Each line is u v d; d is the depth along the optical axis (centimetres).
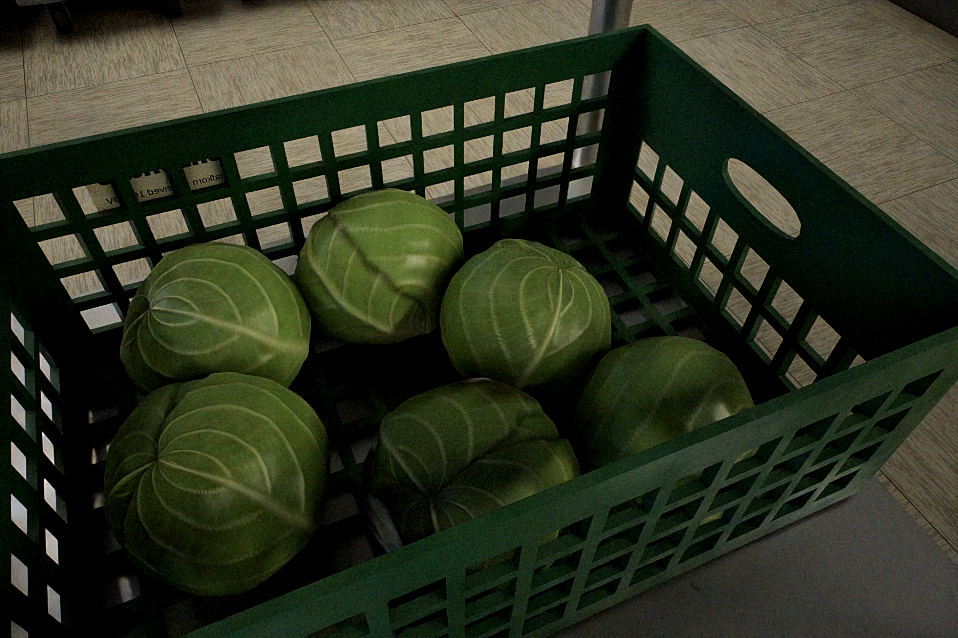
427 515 42.6
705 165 61.9
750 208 58.6
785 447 41.2
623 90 68.3
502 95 62.9
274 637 30.7
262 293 53.4
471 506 41.9
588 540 38.6
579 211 78.0
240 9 164.7
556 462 44.4
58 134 130.2
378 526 45.5
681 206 67.0
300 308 56.6
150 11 163.2
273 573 47.3
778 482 45.7
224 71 146.2
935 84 147.6
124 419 59.8
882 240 47.2
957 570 53.6
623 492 35.6
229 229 61.1
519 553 36.1
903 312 47.3
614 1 70.3
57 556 53.1
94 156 51.9
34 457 49.3
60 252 109.5
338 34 157.6
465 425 44.0
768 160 54.7
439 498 42.2
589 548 39.6
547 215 76.4
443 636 49.8
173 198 57.0
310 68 147.6
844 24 164.9
